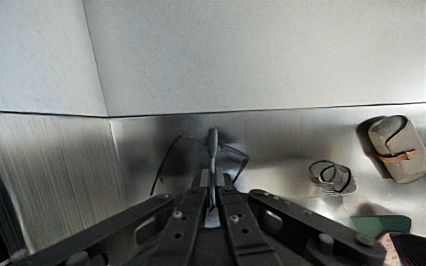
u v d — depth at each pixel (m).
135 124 0.240
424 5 0.239
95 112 0.210
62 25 0.175
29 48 0.141
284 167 0.269
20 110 0.130
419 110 0.268
